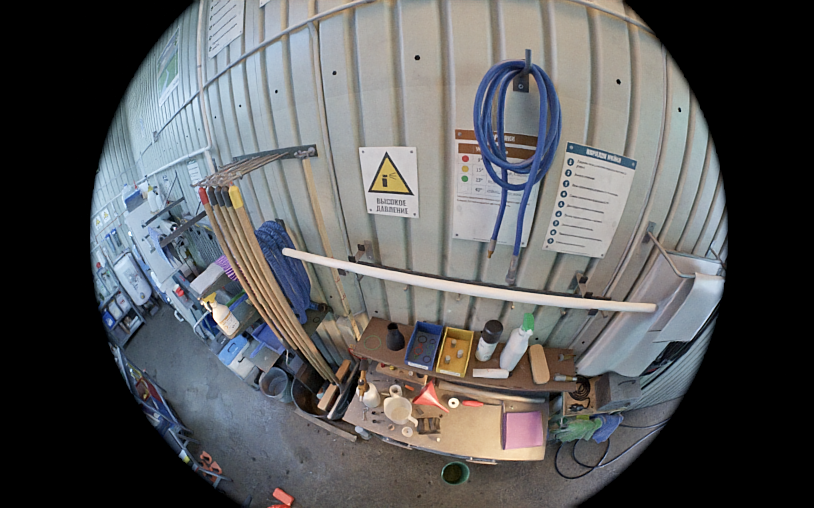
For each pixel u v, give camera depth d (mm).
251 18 406
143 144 1199
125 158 1471
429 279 570
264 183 788
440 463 1113
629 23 176
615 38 220
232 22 413
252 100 592
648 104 265
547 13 267
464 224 611
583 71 308
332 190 702
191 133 793
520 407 817
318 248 871
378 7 359
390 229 705
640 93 264
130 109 1050
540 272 613
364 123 547
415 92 467
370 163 600
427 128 508
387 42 412
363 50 435
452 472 1034
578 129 385
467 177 539
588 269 561
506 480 896
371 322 964
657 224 390
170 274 1557
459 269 703
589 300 448
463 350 817
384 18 375
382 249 760
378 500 848
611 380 612
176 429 757
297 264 907
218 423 1134
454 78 423
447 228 653
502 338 824
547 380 614
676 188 322
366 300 952
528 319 604
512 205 537
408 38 394
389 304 916
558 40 292
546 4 253
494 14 314
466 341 850
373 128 547
